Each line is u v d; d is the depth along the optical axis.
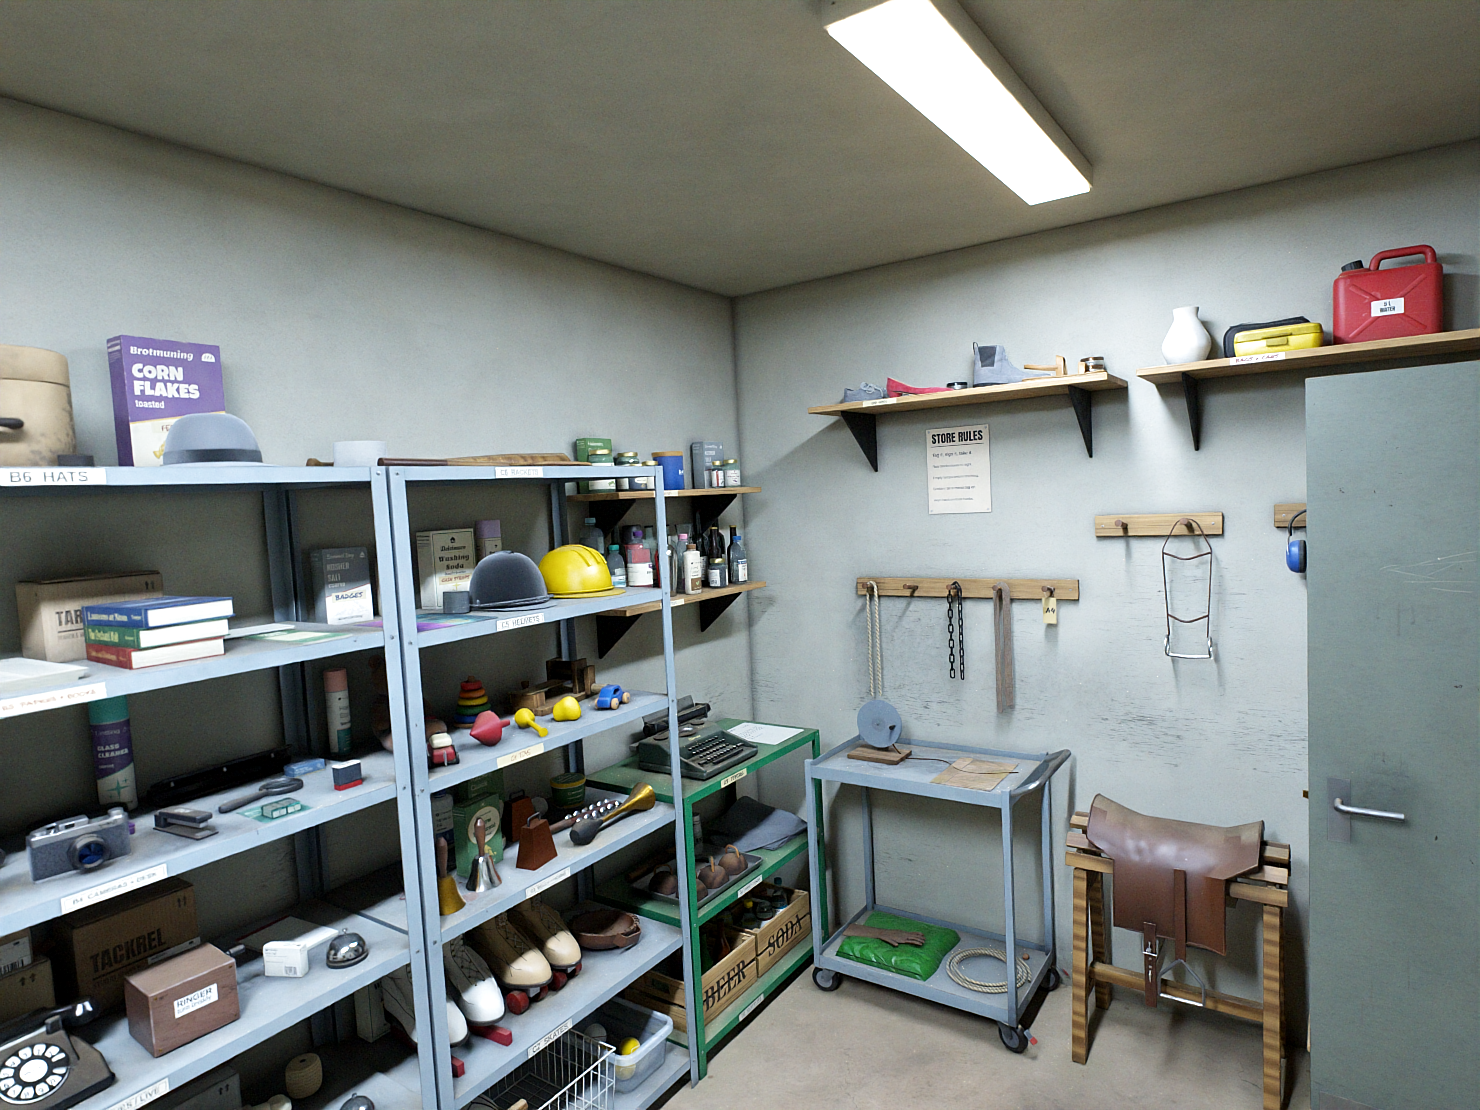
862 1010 3.076
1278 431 2.643
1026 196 2.397
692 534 3.495
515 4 1.471
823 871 3.412
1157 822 2.700
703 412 3.558
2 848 1.598
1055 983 3.118
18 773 1.704
